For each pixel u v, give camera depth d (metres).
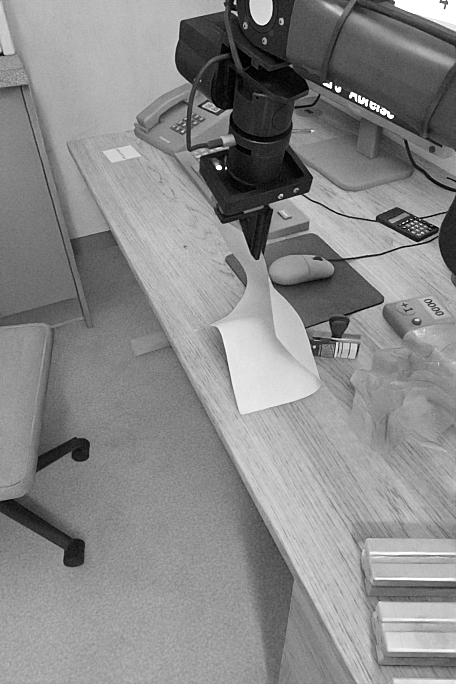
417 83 0.332
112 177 1.186
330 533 0.553
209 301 0.847
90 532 1.339
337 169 1.158
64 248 1.680
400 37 0.331
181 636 1.155
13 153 1.438
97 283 2.126
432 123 0.337
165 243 0.977
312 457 0.623
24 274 1.679
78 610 1.200
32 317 1.868
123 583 1.242
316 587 0.513
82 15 1.742
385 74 0.345
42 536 1.253
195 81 0.453
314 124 1.390
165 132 1.298
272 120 0.464
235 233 0.645
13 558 1.293
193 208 1.072
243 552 1.291
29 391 1.082
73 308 1.916
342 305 0.825
